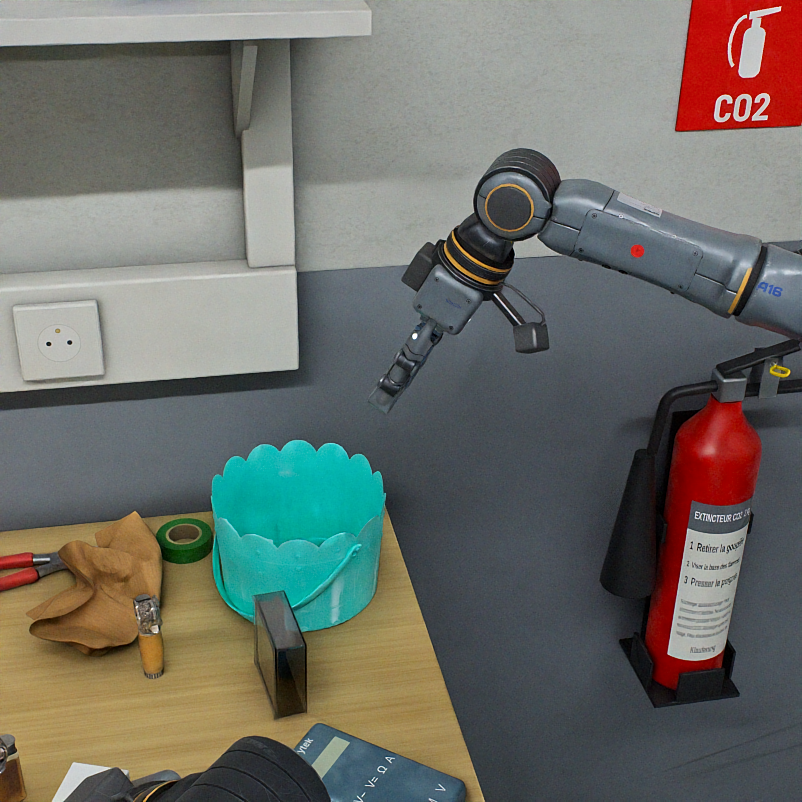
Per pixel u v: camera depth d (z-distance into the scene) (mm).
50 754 1130
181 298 1293
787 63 1342
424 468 1508
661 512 1612
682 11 1293
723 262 1019
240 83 1124
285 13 1016
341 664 1243
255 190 1263
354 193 1318
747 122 1367
